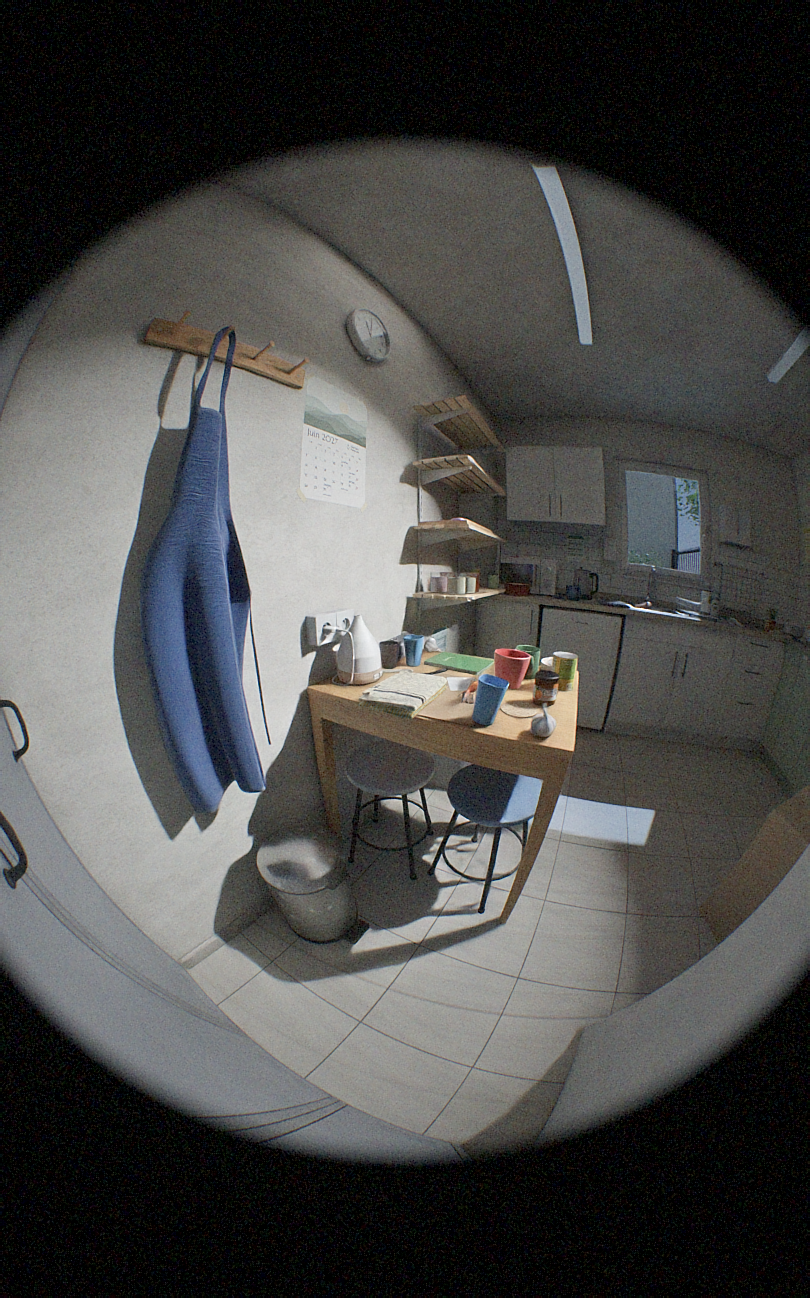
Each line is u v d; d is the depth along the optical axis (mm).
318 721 912
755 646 1202
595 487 1816
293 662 856
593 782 1447
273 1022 365
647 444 1686
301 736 912
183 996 234
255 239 258
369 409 931
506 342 1164
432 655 1226
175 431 426
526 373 1465
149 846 464
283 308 490
